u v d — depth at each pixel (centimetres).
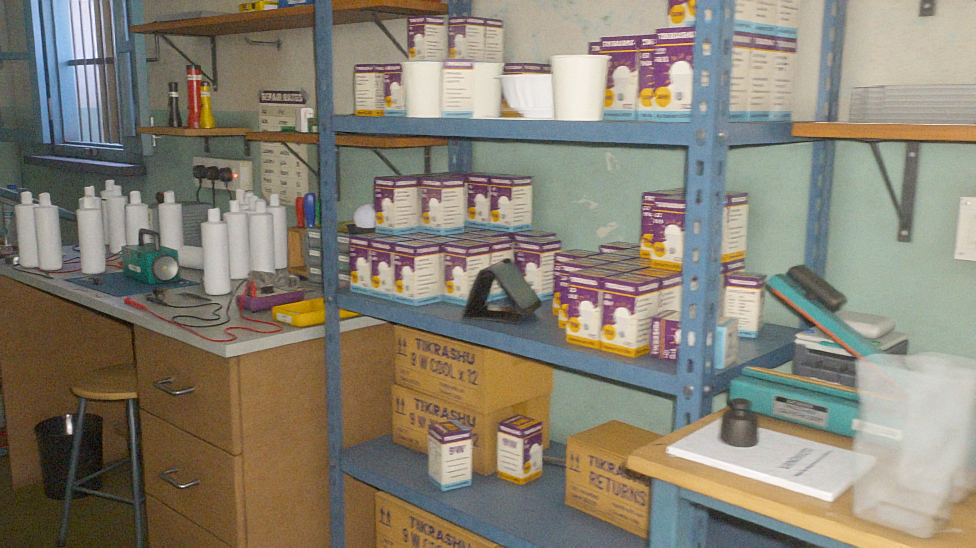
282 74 255.0
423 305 171.5
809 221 152.1
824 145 148.6
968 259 132.9
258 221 231.1
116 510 270.5
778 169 155.9
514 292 158.4
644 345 138.5
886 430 110.2
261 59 261.3
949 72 135.3
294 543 193.1
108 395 233.2
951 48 134.7
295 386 187.7
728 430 109.4
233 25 240.3
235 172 271.4
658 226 146.5
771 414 120.6
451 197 183.7
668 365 132.8
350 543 205.0
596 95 139.3
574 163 186.7
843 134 125.5
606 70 140.4
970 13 132.3
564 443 199.0
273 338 179.7
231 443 179.3
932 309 141.4
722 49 116.9
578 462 164.0
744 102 137.0
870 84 143.4
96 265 241.2
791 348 146.4
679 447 108.8
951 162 136.7
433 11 199.9
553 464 185.8
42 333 284.4
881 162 130.4
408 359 191.5
